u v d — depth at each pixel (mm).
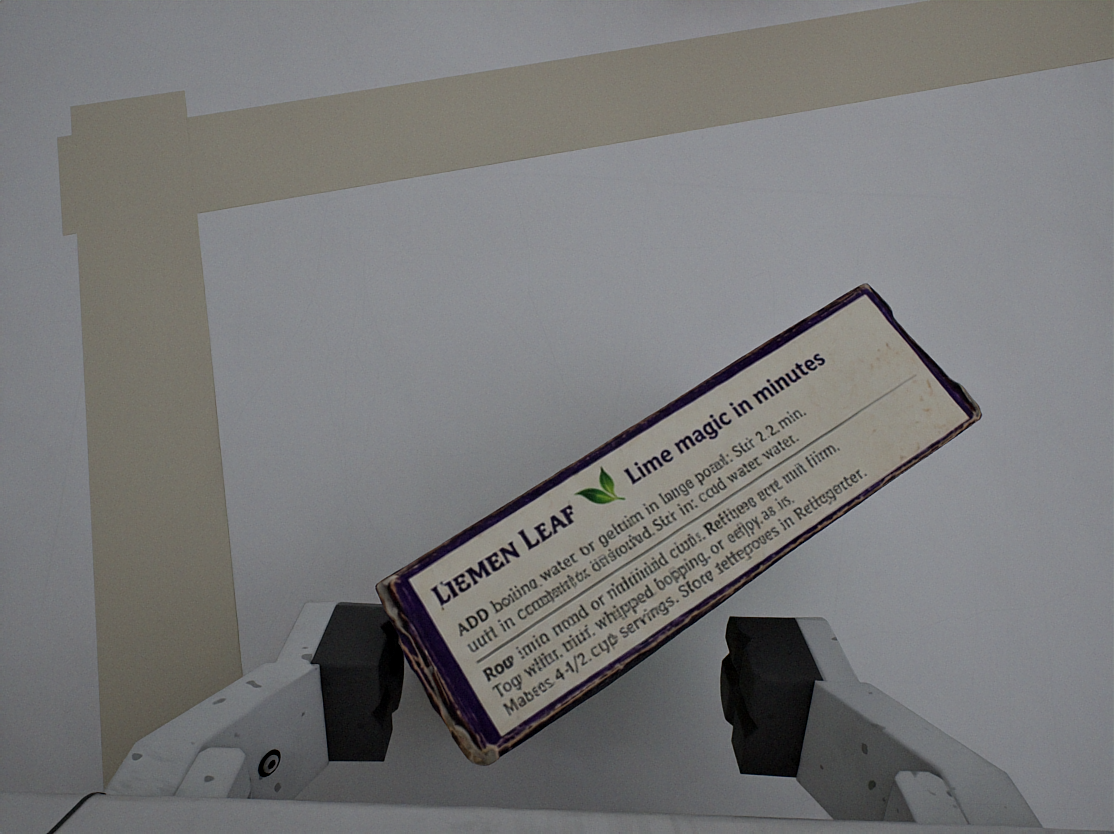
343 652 114
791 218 208
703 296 201
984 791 91
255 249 200
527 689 103
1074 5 232
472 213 206
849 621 178
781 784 167
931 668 175
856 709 105
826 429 114
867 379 117
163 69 215
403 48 220
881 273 204
